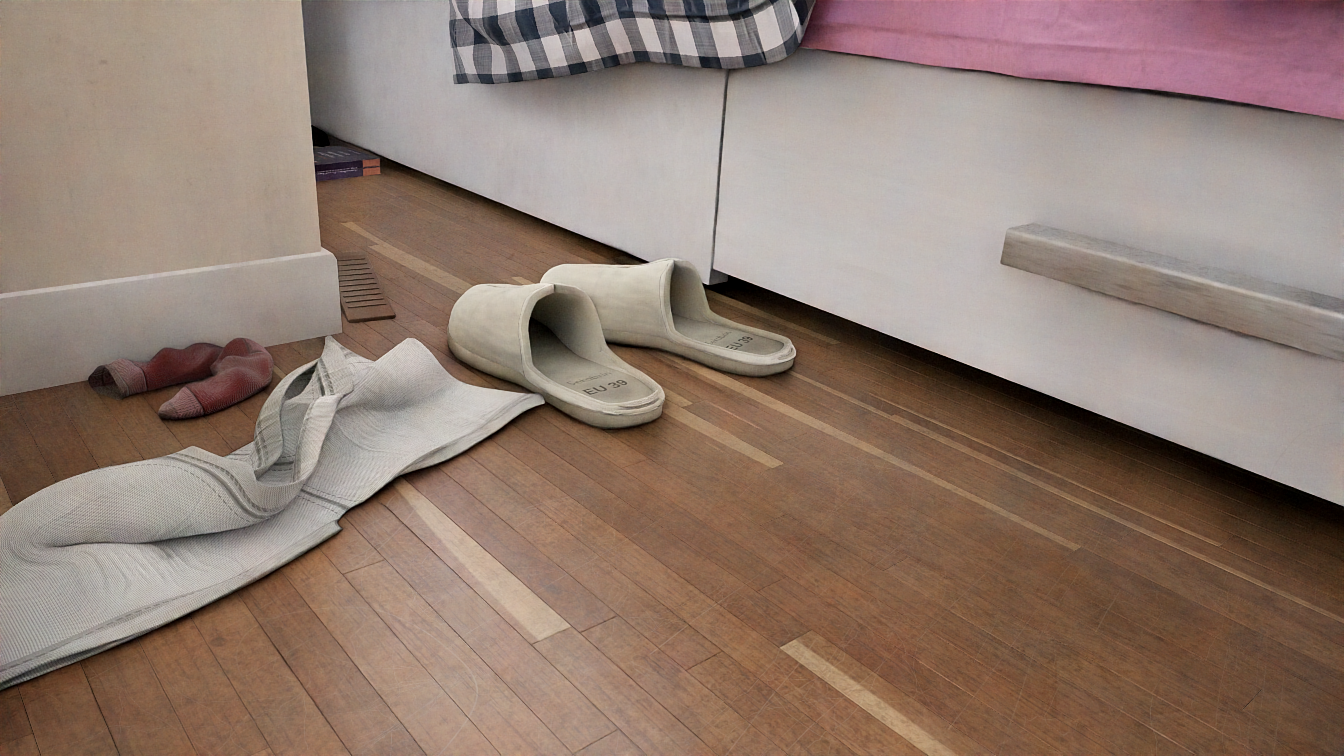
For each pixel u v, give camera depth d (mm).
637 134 1006
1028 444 703
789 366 797
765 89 859
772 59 780
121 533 493
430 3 1273
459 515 566
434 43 1287
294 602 482
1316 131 550
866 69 773
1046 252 653
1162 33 565
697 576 524
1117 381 669
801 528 576
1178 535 596
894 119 763
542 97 1123
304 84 746
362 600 487
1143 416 660
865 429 710
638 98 993
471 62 1119
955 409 754
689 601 503
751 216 905
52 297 674
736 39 805
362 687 429
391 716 414
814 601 510
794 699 439
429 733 406
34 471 583
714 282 975
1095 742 426
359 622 471
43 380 687
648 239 1028
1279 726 443
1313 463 586
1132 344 655
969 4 671
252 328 773
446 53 1269
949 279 755
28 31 623
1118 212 644
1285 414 592
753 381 781
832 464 655
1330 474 580
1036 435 718
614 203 1061
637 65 984
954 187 735
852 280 829
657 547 548
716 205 941
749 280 925
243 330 768
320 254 793
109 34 652
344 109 1548
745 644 473
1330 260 557
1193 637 501
